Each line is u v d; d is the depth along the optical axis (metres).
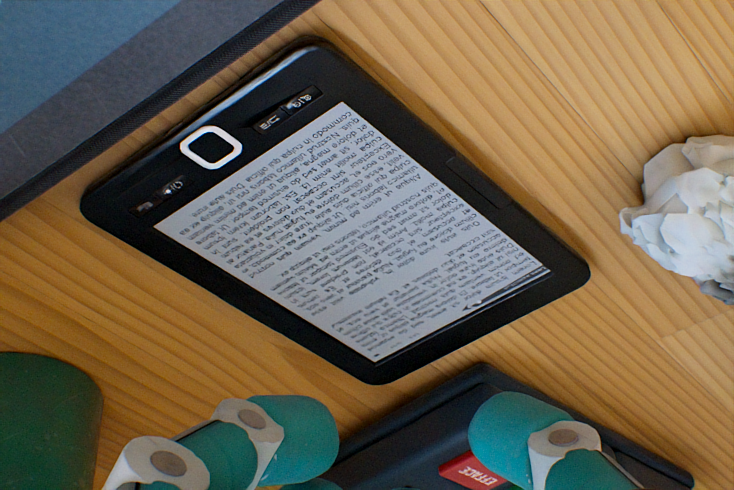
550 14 0.360
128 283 0.449
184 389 0.510
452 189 0.406
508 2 0.355
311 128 0.382
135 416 0.524
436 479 0.514
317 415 0.261
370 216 0.418
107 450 0.545
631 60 0.377
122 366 0.493
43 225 0.420
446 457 0.498
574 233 0.444
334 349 0.478
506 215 0.419
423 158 0.393
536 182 0.420
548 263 0.443
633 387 0.534
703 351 0.514
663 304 0.484
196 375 0.502
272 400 0.256
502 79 0.380
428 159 0.394
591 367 0.518
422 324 0.473
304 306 0.458
